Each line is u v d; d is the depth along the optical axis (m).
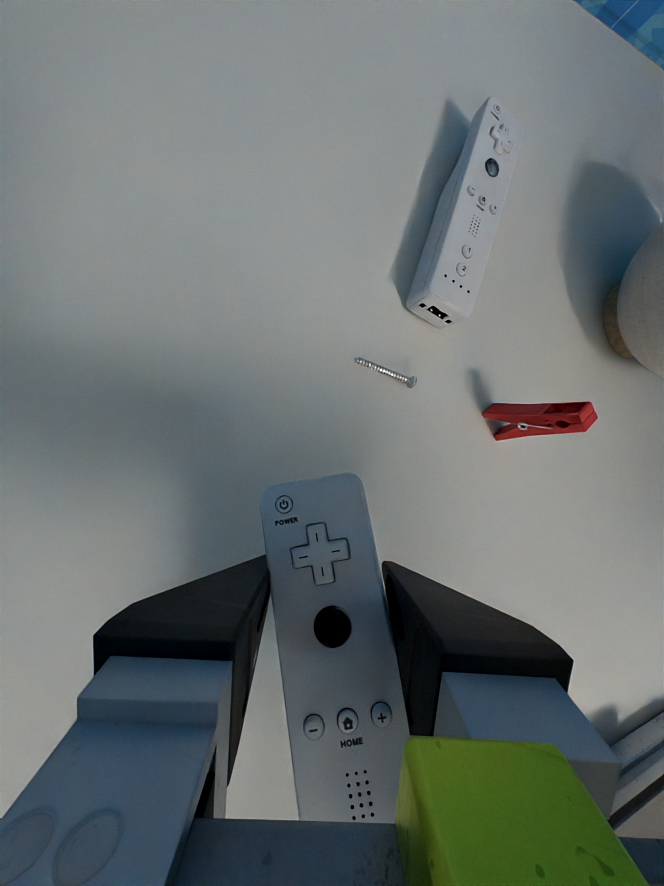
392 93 0.212
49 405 0.143
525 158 0.260
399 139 0.214
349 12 0.200
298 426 0.187
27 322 0.140
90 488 0.149
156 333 0.159
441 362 0.227
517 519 0.256
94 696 0.051
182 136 0.164
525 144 0.260
